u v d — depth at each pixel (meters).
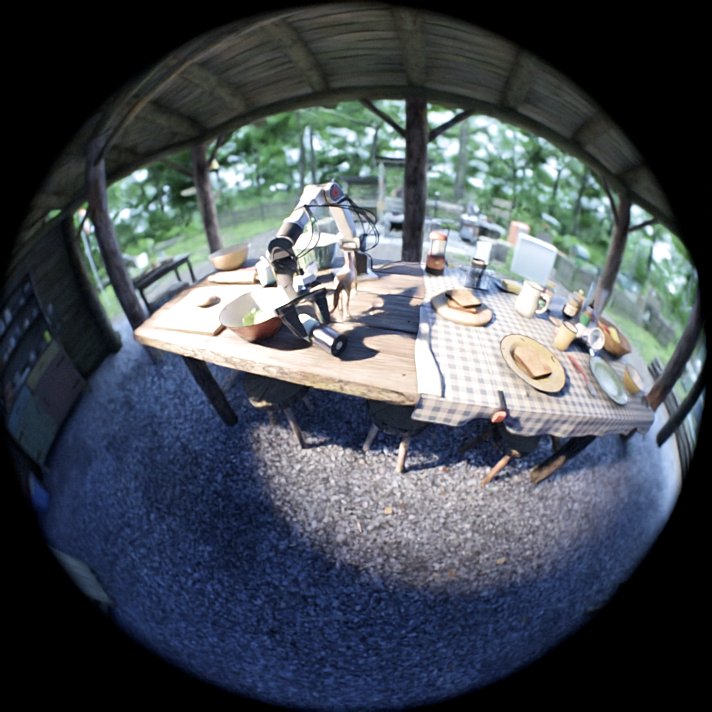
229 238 6.455
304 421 1.227
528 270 3.012
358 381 0.467
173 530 0.655
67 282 0.880
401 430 0.672
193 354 0.592
